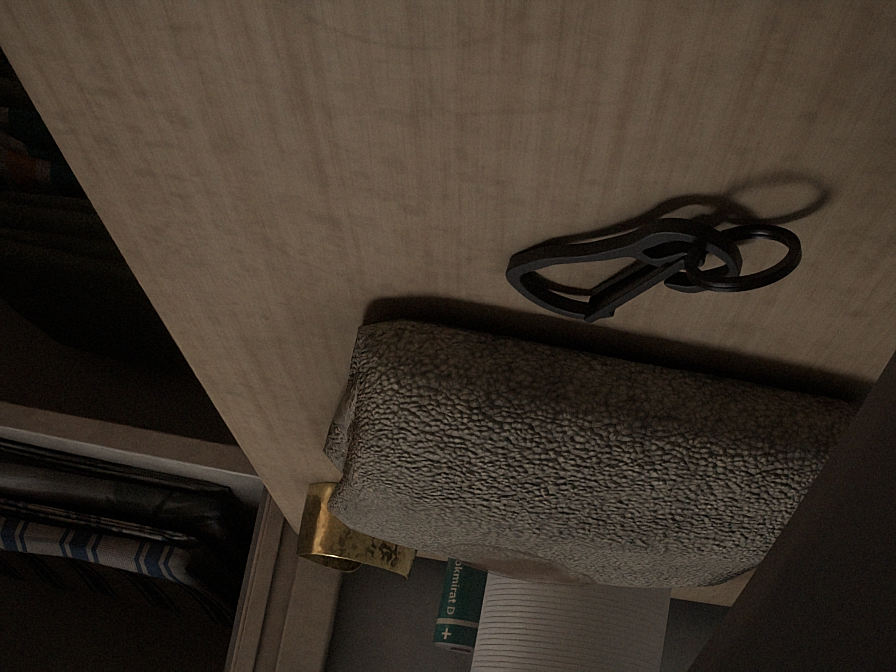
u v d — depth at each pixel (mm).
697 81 249
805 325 353
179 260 394
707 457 386
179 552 889
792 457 385
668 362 401
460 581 740
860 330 348
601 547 428
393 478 406
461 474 398
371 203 331
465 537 494
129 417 1291
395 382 388
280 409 537
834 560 57
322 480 652
